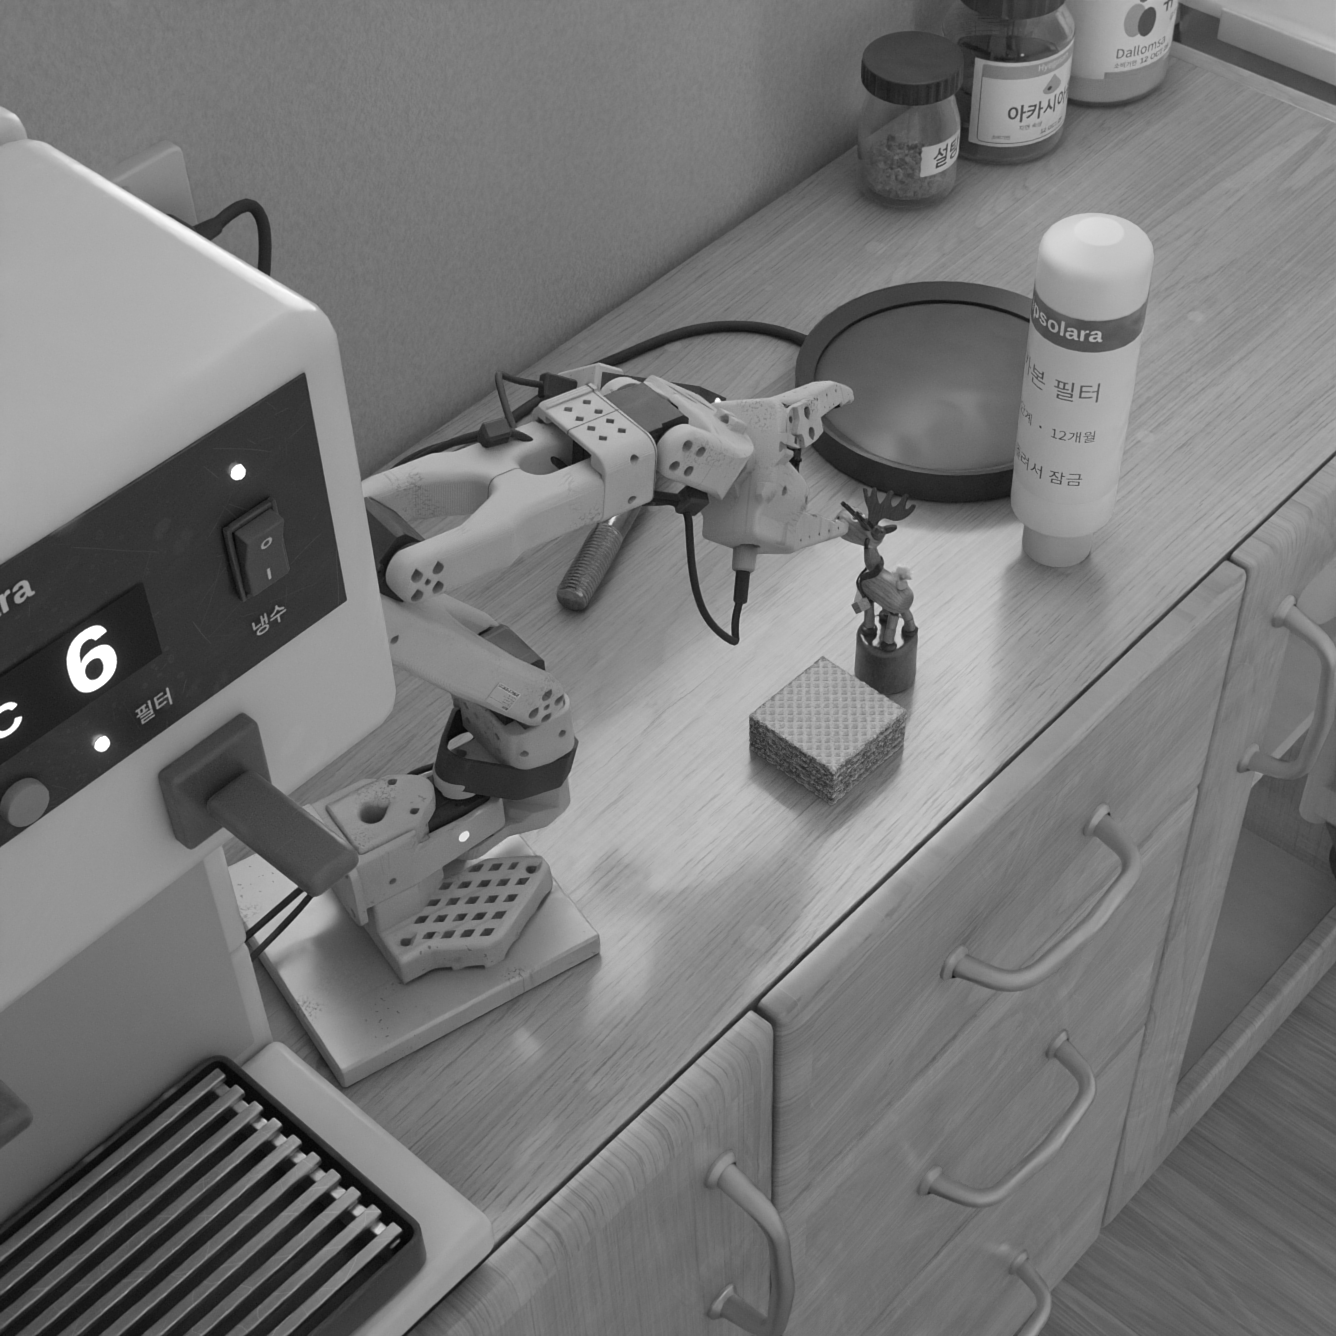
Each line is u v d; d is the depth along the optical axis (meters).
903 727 1.127
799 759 1.108
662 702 1.162
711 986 1.037
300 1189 0.927
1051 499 1.177
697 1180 1.033
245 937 0.934
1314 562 1.290
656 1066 1.007
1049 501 1.179
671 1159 0.997
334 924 1.050
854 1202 1.226
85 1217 0.896
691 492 0.976
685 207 1.420
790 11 1.402
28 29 0.982
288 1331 0.859
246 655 0.617
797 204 1.467
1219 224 1.438
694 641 1.192
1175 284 1.395
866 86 1.411
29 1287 0.900
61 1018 0.864
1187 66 1.568
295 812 0.617
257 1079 0.969
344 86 1.143
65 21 0.995
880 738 1.112
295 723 0.650
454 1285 0.921
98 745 0.587
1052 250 1.085
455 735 1.044
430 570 0.881
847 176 1.487
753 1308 1.126
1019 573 1.221
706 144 1.404
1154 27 1.496
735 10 1.359
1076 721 1.146
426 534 1.256
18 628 0.546
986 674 1.169
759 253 1.431
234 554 0.589
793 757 1.111
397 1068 1.011
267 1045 0.983
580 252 1.361
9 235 0.605
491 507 0.904
